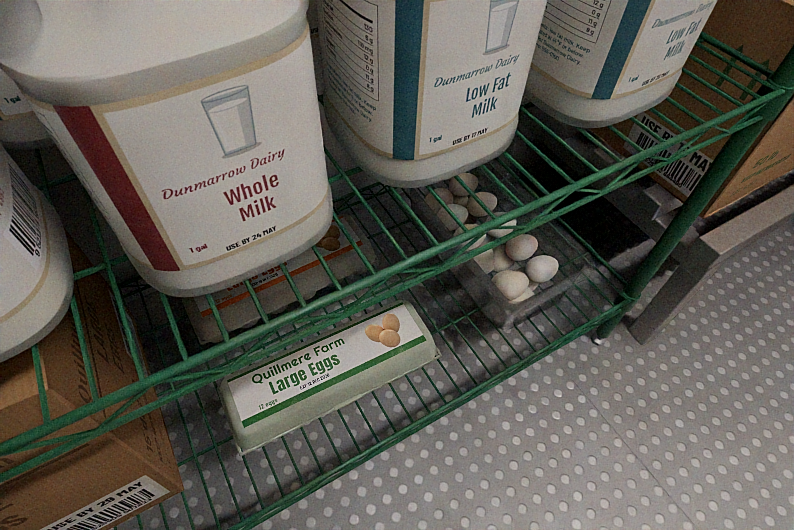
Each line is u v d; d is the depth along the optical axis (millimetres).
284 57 257
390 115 359
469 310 1013
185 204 283
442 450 847
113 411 510
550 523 782
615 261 1094
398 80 335
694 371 941
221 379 917
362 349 696
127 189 264
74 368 458
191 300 740
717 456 848
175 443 847
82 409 304
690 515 792
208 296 355
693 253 771
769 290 1054
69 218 725
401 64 325
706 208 759
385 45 318
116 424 331
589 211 1182
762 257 1107
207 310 730
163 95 232
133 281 847
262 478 815
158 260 314
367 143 396
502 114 399
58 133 240
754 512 796
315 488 682
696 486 818
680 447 856
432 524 779
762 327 1000
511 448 850
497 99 381
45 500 496
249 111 263
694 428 876
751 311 1022
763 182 804
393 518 783
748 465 840
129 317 773
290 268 777
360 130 394
